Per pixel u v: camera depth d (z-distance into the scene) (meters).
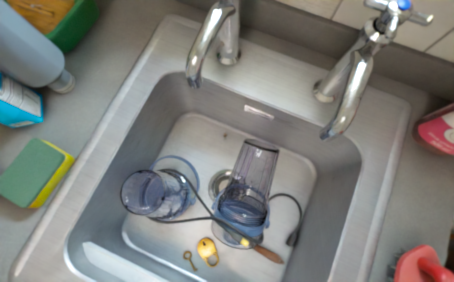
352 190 0.399
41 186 0.360
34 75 0.345
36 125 0.418
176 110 0.565
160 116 0.508
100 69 0.446
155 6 0.483
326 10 0.375
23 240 0.370
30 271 0.357
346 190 0.417
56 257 0.362
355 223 0.376
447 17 0.313
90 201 0.392
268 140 0.577
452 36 0.333
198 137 0.589
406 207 0.384
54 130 0.415
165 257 0.520
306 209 0.542
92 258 0.399
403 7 0.241
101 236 0.456
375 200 0.385
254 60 0.449
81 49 0.457
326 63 0.451
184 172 0.567
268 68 0.445
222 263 0.518
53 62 0.357
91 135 0.410
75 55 0.453
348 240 0.369
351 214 0.379
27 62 0.324
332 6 0.365
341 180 0.448
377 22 0.268
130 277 0.392
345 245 0.367
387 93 0.431
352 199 0.388
